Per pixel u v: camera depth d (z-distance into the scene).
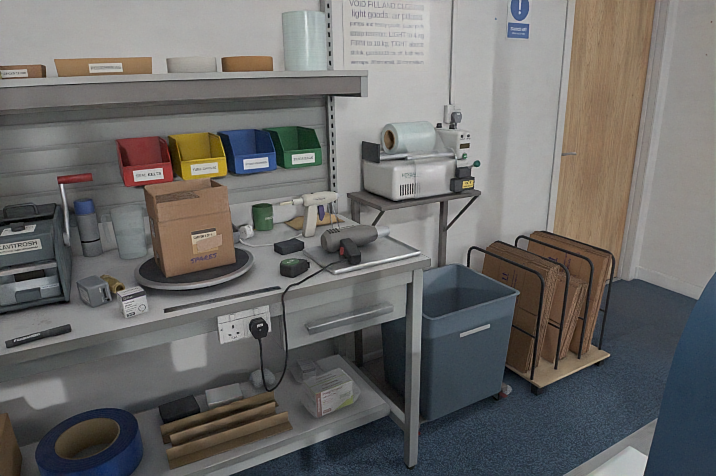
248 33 1.824
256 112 1.880
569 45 2.636
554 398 2.288
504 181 2.688
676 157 3.238
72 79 1.301
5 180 1.537
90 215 1.631
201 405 1.950
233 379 2.197
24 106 1.267
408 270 1.557
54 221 1.330
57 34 1.531
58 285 1.290
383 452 1.983
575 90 2.886
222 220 1.419
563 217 3.148
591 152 3.113
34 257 1.246
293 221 1.996
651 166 3.362
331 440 2.057
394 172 1.934
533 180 2.801
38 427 1.831
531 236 2.752
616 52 2.979
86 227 1.632
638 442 0.895
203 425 1.763
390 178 1.957
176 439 1.724
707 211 3.118
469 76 2.379
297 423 1.839
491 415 2.187
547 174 2.846
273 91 1.589
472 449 1.985
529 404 2.252
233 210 1.985
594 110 3.019
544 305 2.286
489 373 2.097
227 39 1.794
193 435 1.754
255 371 2.242
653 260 3.511
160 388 2.037
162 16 1.667
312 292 1.404
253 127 1.893
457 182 2.055
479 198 2.631
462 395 2.053
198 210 1.372
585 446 1.974
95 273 1.518
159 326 1.211
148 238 1.850
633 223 3.471
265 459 1.699
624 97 3.133
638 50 3.080
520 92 2.570
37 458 1.509
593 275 2.413
